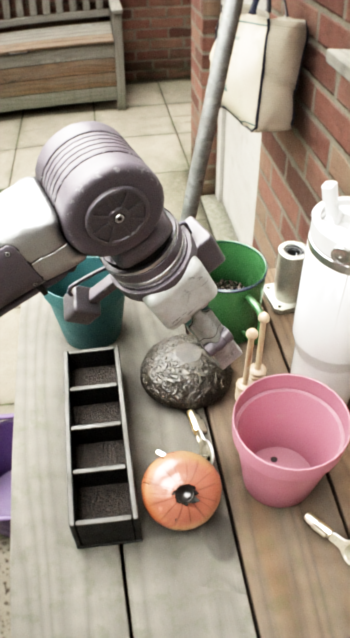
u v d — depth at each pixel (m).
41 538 0.527
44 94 3.208
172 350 0.648
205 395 0.629
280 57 1.031
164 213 0.401
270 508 0.550
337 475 0.576
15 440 0.612
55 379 0.678
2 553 1.360
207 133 1.012
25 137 3.109
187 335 0.674
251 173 1.956
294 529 0.532
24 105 3.233
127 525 0.498
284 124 1.140
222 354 0.508
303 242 1.272
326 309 0.517
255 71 1.061
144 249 0.382
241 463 0.539
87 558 0.513
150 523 0.541
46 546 0.521
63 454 0.600
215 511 0.549
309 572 0.498
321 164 1.100
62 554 0.515
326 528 0.519
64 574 0.500
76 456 0.570
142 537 0.529
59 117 3.303
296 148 1.232
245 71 1.075
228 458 0.595
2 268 0.344
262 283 0.670
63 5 3.275
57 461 0.593
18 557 0.511
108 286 0.441
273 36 1.009
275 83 1.068
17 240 0.337
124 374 0.683
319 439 0.560
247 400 0.548
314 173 1.146
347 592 0.481
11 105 3.218
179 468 0.507
